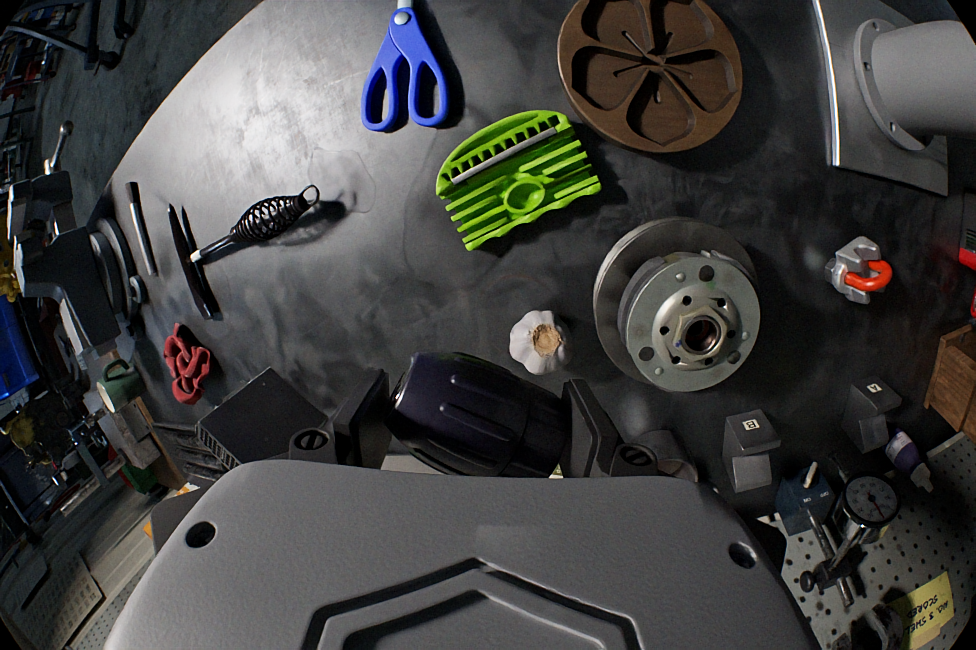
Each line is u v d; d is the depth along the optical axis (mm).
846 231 200
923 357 205
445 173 255
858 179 179
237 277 358
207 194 323
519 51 216
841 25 122
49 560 427
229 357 417
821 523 255
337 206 297
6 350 2276
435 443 101
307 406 398
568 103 226
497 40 215
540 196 253
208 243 350
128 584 389
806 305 235
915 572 126
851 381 244
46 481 2552
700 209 233
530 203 257
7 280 1678
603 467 90
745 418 280
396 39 217
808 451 285
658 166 229
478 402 104
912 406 226
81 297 339
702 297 193
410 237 294
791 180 202
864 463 270
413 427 102
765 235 225
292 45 239
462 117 246
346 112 260
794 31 149
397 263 306
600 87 202
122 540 575
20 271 225
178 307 411
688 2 156
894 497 137
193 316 408
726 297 191
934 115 82
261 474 51
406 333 333
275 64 250
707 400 292
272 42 240
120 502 801
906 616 94
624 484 56
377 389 111
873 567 175
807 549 251
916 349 206
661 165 228
